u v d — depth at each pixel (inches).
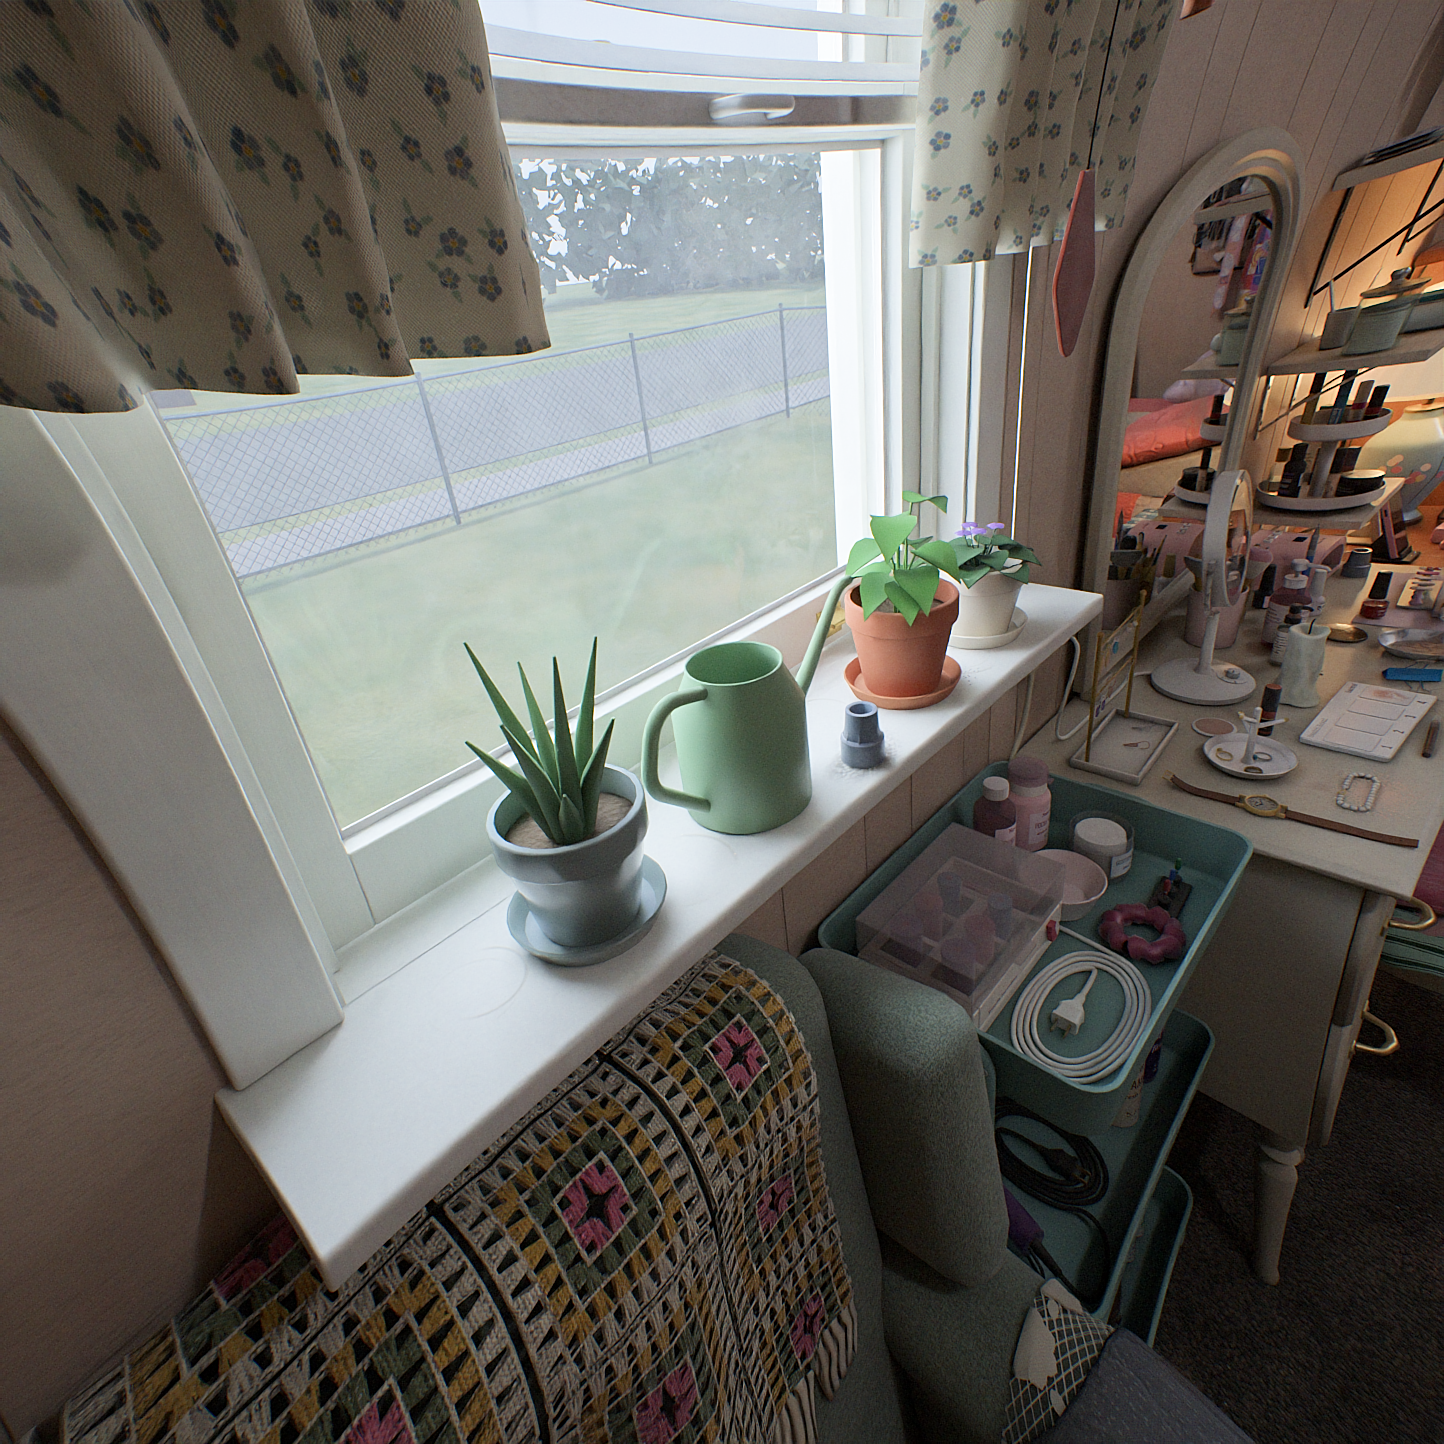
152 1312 20.06
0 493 14.15
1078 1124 29.63
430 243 15.03
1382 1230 55.63
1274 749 46.17
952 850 43.60
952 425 36.56
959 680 32.36
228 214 12.15
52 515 14.52
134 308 13.26
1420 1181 57.95
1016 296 36.61
